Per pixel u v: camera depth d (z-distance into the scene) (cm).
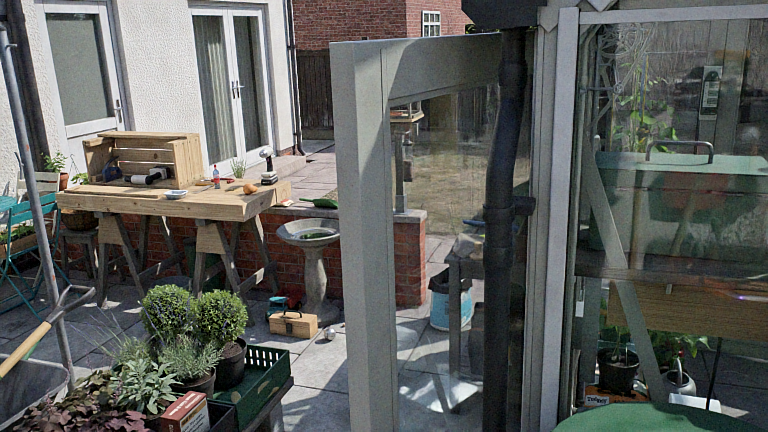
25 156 267.6
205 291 429.6
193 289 397.6
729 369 326.3
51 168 484.7
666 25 896.2
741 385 311.9
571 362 122.2
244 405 220.7
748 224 91.6
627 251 98.9
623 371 284.9
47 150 500.2
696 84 906.8
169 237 443.0
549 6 81.5
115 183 413.8
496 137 86.4
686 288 112.7
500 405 92.8
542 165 88.0
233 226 422.5
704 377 319.7
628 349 324.7
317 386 324.0
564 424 82.8
